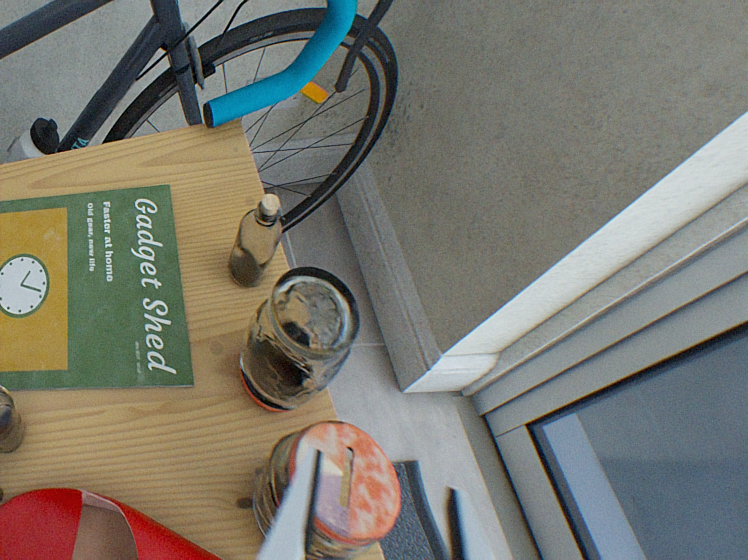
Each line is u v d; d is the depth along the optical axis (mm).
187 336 483
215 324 488
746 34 498
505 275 813
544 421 899
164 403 464
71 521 427
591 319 782
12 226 588
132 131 878
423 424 1057
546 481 892
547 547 898
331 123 1231
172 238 535
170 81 800
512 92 779
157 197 563
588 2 653
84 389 486
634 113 606
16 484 459
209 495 422
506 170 800
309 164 1320
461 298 916
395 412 1078
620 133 623
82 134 857
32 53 1104
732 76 511
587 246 685
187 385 463
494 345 936
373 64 839
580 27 666
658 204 613
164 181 577
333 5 485
